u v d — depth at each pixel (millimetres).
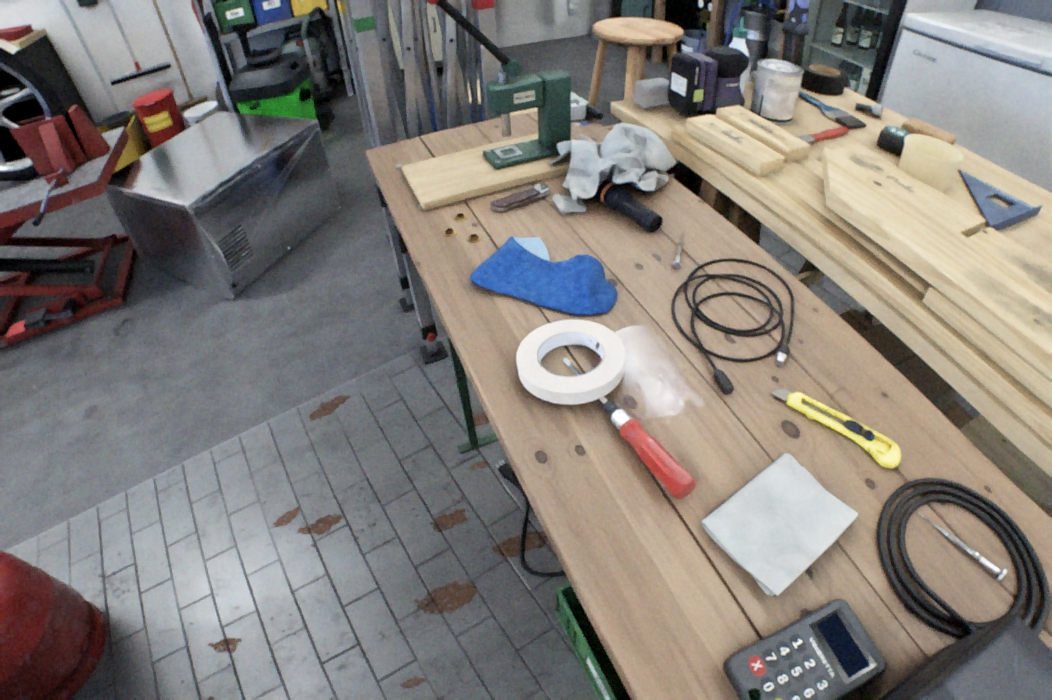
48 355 1860
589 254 823
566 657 1112
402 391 1662
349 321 1895
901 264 699
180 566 1264
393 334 1838
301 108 2817
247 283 2063
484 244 853
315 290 2028
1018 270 686
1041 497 875
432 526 1348
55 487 1430
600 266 751
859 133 1072
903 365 1059
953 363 601
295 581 1245
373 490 1426
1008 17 1867
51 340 1924
